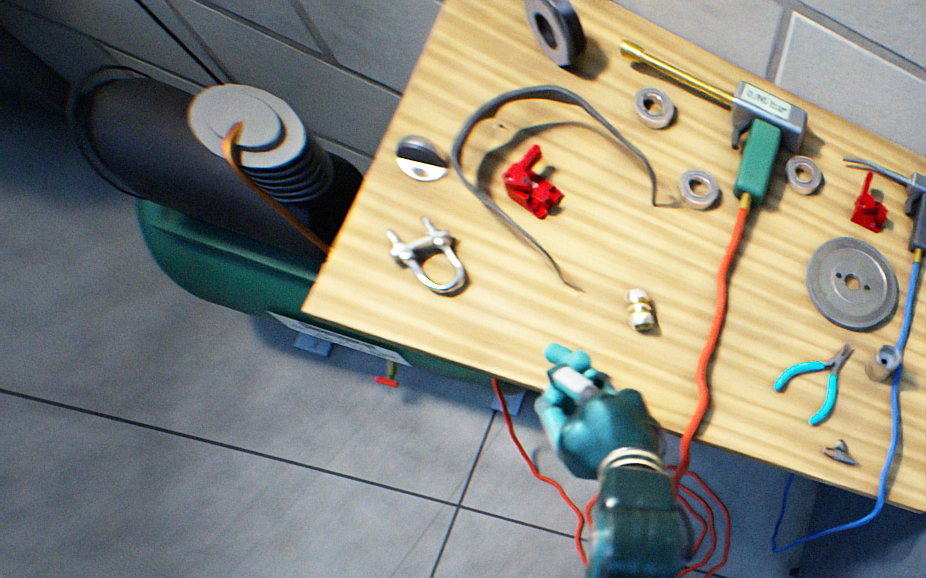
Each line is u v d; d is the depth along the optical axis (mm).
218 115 732
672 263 681
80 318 1168
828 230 749
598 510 466
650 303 666
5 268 1154
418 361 1078
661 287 673
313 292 572
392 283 592
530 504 1331
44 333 1151
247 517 1181
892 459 702
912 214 792
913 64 699
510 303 622
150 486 1151
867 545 985
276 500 1198
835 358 715
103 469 1138
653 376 653
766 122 711
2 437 1111
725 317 689
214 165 799
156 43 1020
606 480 459
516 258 631
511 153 649
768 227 725
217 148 735
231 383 1212
